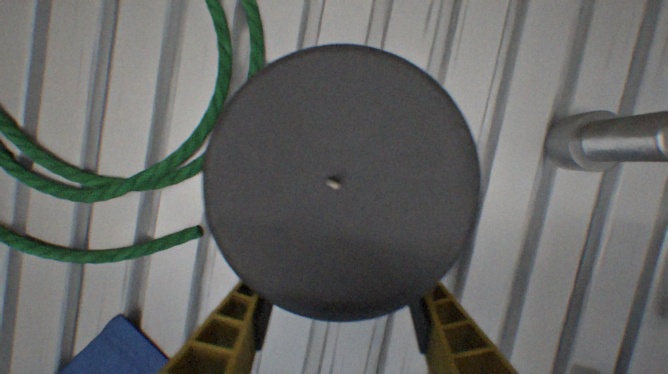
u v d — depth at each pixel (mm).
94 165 200
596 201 204
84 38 185
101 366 198
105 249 195
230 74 182
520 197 192
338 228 94
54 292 197
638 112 188
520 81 186
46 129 189
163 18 184
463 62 186
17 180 193
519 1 194
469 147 90
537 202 201
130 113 188
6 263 197
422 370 201
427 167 92
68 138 189
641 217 193
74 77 186
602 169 170
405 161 92
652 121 131
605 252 195
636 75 192
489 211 193
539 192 201
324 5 183
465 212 92
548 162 198
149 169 178
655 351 200
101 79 193
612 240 194
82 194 181
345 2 183
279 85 89
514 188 191
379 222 94
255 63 179
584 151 167
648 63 186
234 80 198
